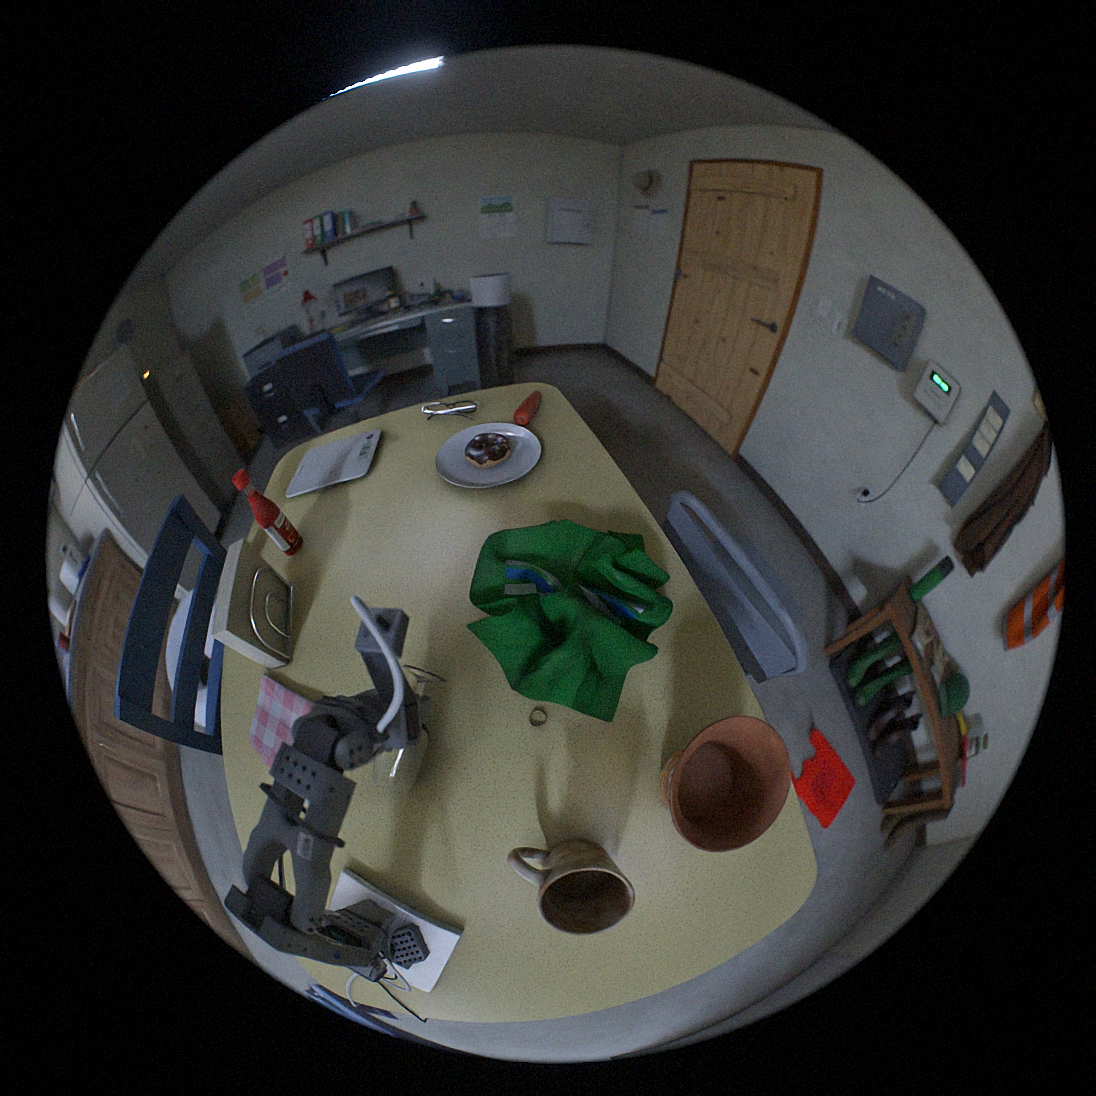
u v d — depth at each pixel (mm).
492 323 1529
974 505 377
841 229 373
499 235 1672
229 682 281
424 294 1845
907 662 694
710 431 1965
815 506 1305
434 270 1774
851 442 973
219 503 1515
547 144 920
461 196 1251
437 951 115
